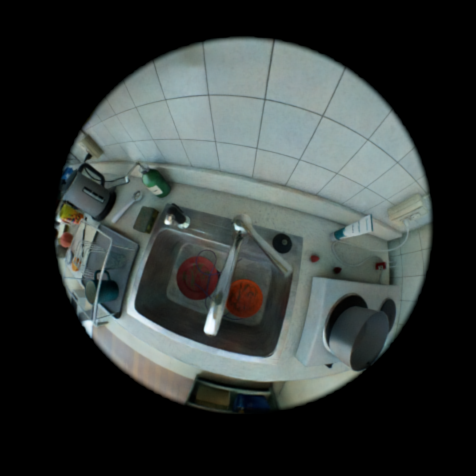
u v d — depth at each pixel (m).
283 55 0.072
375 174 0.187
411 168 0.115
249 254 0.397
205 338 0.277
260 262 0.513
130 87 0.108
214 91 0.142
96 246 0.291
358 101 0.090
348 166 0.207
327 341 0.194
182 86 0.131
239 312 0.398
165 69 0.094
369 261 0.352
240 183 0.354
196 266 0.490
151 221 0.353
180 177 0.394
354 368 0.110
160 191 0.372
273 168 0.290
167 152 0.307
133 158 0.349
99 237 0.329
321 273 0.336
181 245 0.514
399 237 0.327
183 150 0.292
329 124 0.148
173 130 0.231
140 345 0.768
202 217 0.384
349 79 0.068
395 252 0.334
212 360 0.231
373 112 0.090
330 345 0.182
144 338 0.231
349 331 0.157
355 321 0.165
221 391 0.582
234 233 0.259
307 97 0.122
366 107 0.090
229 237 0.364
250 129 0.206
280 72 0.098
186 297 0.444
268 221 0.392
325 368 0.211
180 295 0.445
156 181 0.333
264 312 0.433
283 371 0.220
